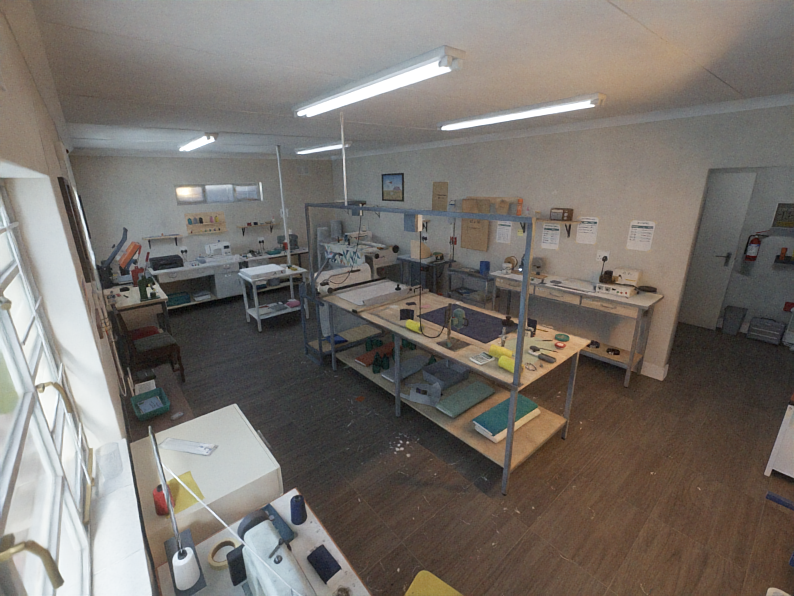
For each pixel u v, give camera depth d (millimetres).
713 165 3093
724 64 1907
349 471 2644
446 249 5663
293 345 4732
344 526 2222
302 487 2515
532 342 2656
